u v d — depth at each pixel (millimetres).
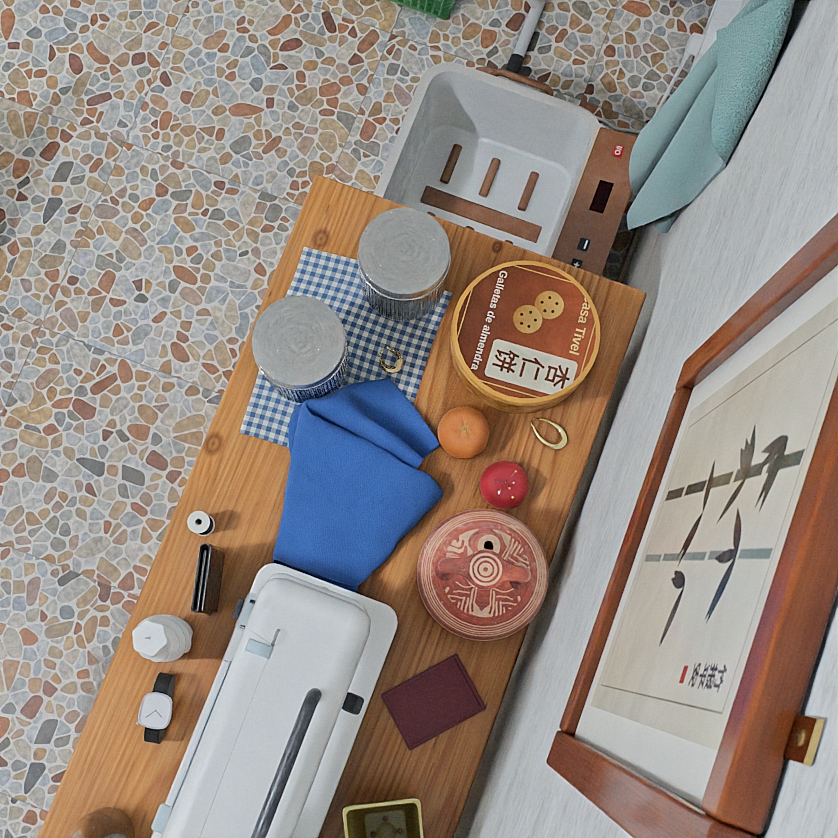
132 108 2361
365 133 2356
